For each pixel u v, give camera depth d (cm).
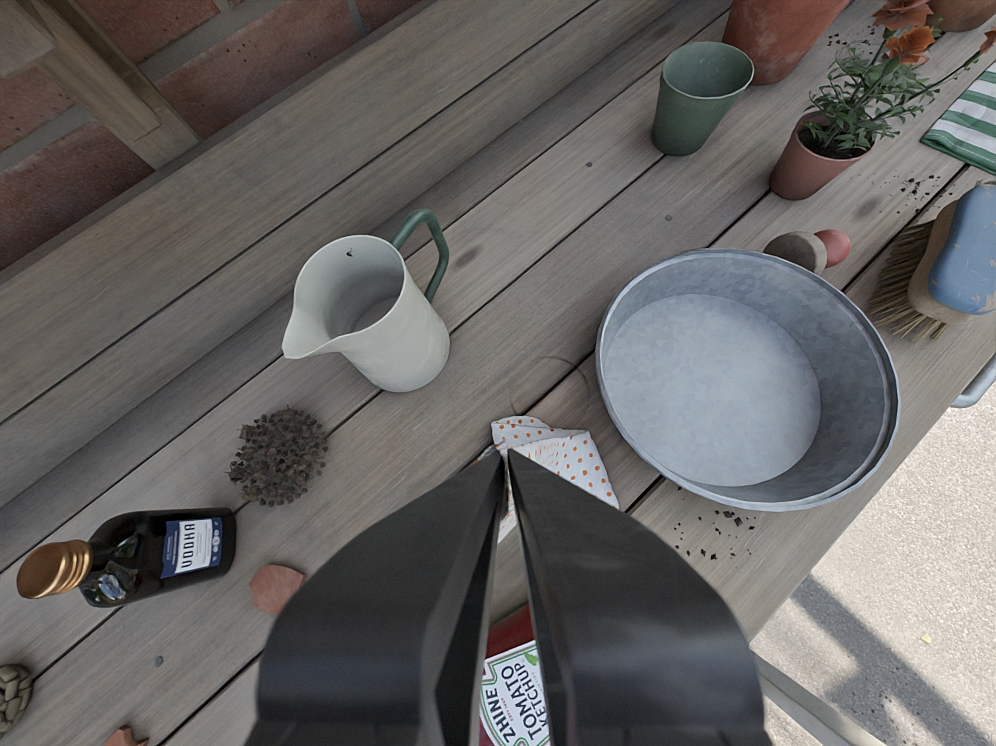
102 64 21.2
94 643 33.5
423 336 32.6
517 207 45.3
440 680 6.7
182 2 29.4
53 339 31.3
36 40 13.5
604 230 42.7
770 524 30.8
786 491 28.4
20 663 33.6
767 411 33.6
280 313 43.8
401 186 44.5
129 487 38.4
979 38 46.3
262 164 32.6
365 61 32.4
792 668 92.7
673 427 34.0
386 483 35.5
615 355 37.0
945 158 40.9
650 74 50.7
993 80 43.5
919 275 32.2
